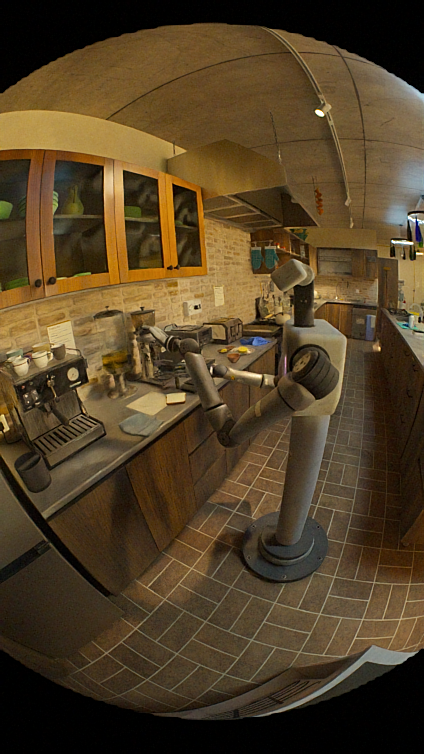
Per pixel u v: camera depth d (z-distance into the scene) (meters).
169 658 0.598
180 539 1.399
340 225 4.861
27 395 0.705
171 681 0.434
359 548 1.121
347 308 5.367
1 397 0.932
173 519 1.286
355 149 1.371
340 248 5.210
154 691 0.333
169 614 0.882
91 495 0.803
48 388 0.781
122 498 0.943
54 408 0.812
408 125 0.628
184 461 1.314
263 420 0.712
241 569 1.161
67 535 0.698
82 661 0.436
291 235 3.677
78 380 0.891
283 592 0.971
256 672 0.488
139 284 1.631
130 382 1.597
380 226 4.229
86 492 0.795
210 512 1.612
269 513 1.503
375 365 3.895
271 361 2.344
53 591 0.523
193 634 0.761
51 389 0.774
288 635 0.695
